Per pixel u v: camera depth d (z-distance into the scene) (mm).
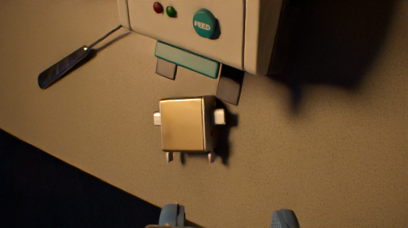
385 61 341
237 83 337
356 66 353
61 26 509
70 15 500
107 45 477
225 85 342
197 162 434
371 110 350
